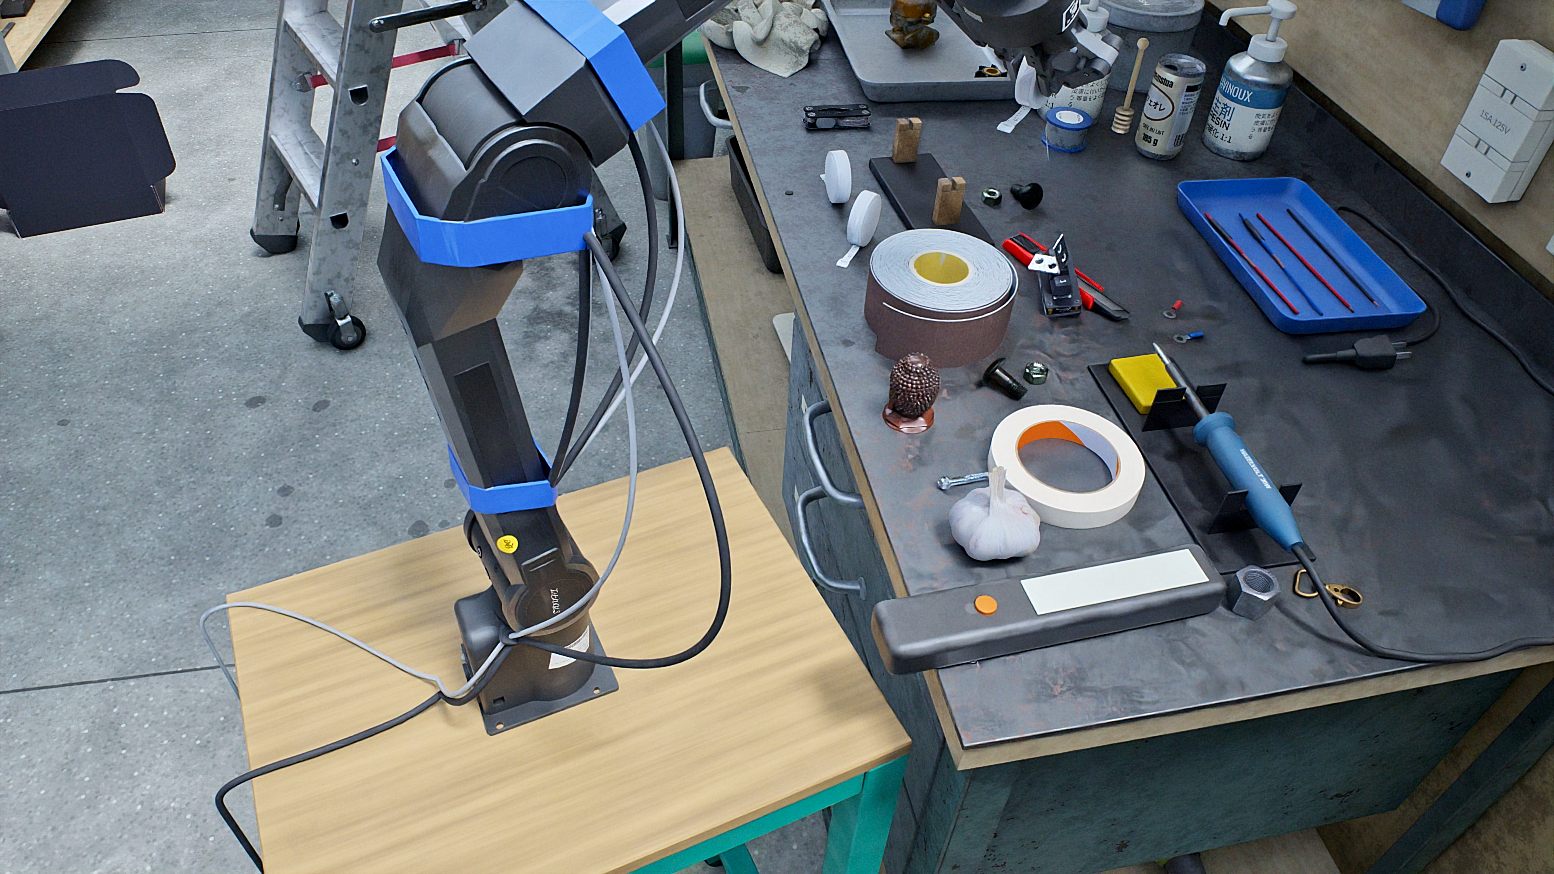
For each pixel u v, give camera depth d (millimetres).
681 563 839
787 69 1302
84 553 1776
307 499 1889
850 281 980
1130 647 692
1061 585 688
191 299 2302
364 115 1959
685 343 2255
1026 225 1064
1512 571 752
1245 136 1163
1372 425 863
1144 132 1165
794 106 1233
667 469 914
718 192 2303
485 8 1967
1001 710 654
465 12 1949
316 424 2031
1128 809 929
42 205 2423
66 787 1468
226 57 3192
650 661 582
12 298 2283
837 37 1383
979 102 1261
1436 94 988
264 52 3224
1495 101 883
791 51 1312
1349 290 1001
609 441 2029
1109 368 890
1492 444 852
